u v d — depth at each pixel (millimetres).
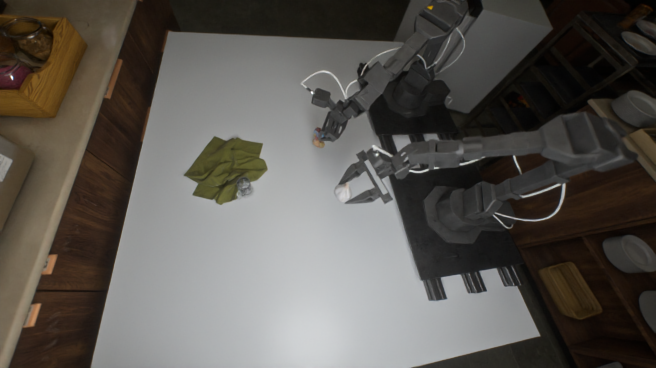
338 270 712
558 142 425
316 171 859
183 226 708
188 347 580
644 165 1018
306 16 2715
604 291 1393
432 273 701
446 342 664
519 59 1772
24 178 587
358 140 952
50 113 685
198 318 610
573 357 1349
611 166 405
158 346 573
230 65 1045
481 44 1738
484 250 759
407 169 561
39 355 540
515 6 1643
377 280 715
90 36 868
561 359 1431
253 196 782
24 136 660
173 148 821
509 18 1565
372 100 627
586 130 414
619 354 1159
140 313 598
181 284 639
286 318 637
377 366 616
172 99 916
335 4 2921
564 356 1441
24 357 510
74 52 786
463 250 749
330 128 686
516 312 729
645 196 1029
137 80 1018
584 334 1404
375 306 681
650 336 1070
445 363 1337
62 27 746
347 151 919
